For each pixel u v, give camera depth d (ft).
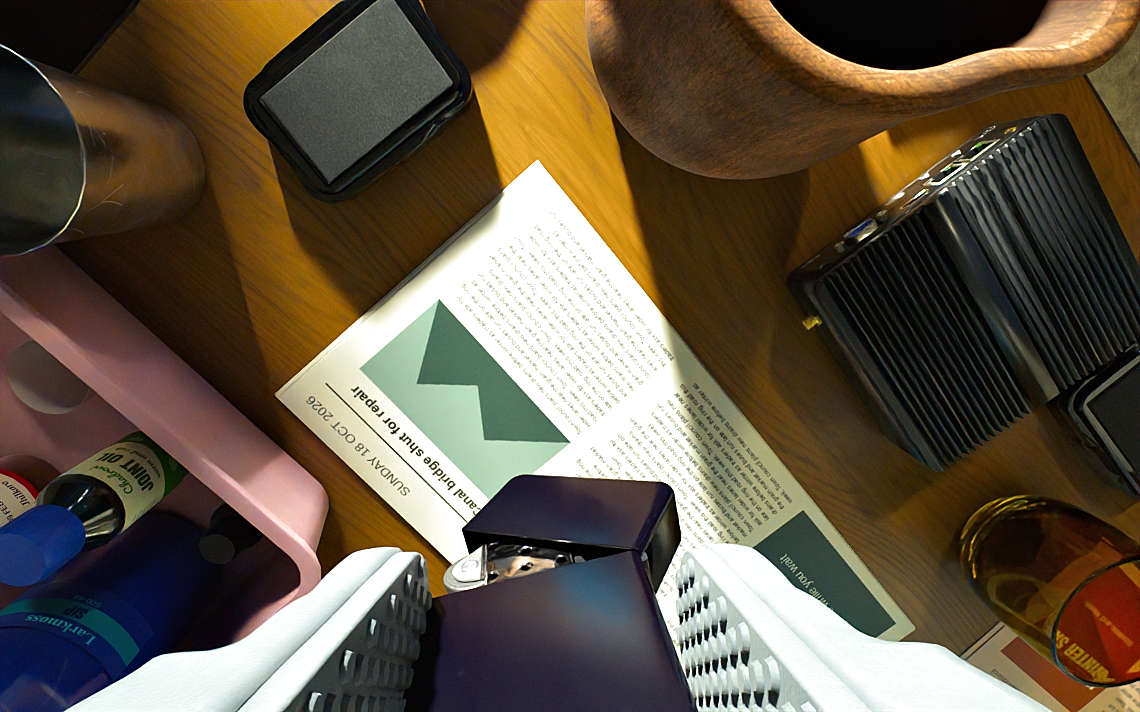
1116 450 1.170
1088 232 0.981
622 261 1.089
